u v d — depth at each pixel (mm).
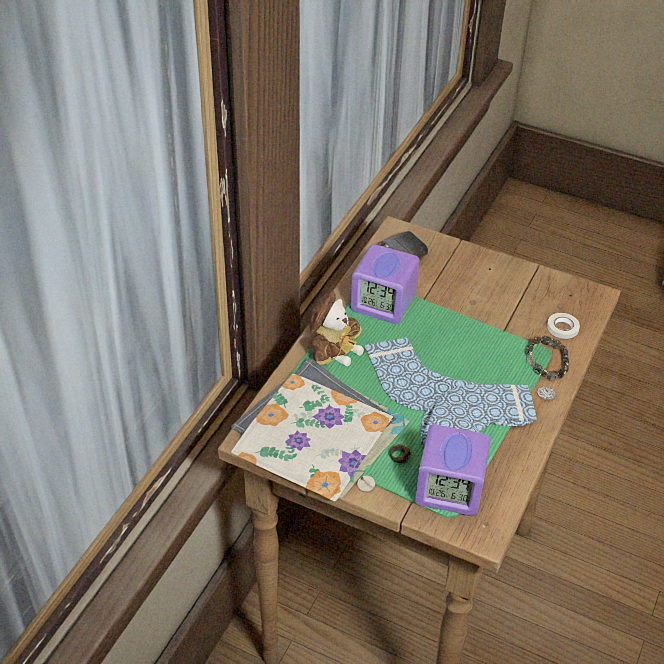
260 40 1283
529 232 2746
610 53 2564
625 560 2056
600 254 2691
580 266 2657
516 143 2825
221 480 1566
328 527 2095
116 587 1421
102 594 1414
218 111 1322
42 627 1356
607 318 1632
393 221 1785
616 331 2498
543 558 2055
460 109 2240
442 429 1360
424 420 1469
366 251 1729
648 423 2301
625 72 2578
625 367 2417
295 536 2079
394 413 1480
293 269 1639
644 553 2068
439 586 2007
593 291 1673
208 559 1777
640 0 2448
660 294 2591
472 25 2204
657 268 2658
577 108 2698
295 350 1570
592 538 2090
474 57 2273
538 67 2674
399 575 2022
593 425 2294
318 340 1524
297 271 1657
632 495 2165
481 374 1539
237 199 1436
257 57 1291
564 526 2109
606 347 2460
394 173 2047
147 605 1599
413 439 1451
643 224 2779
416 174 2078
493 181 2744
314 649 1911
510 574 2029
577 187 2828
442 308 1634
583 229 2759
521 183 2892
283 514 2020
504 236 2733
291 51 1373
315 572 2023
